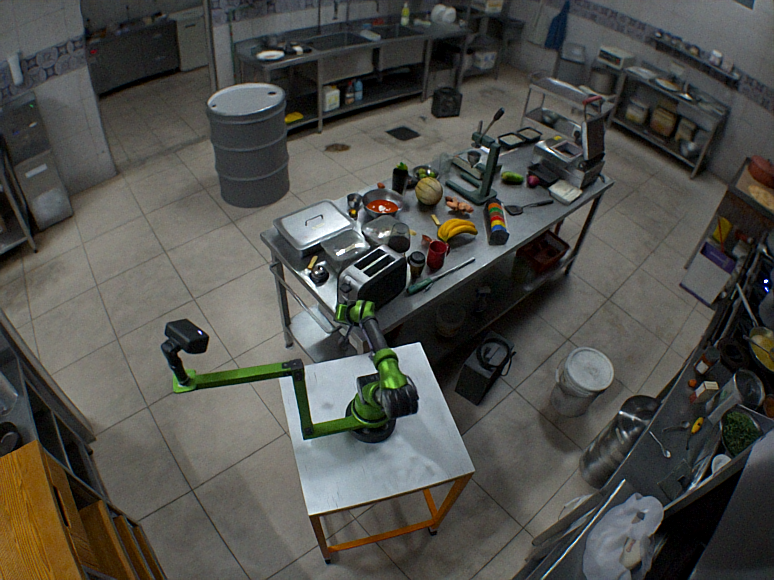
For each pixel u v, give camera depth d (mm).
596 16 5331
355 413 1409
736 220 2985
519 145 2928
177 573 1719
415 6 5118
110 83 5262
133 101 5226
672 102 5101
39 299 2786
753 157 3100
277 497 2078
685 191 4575
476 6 5466
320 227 2069
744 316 2050
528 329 2971
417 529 1840
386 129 4801
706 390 1552
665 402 1642
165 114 4915
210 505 1999
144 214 3543
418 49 4817
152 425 2263
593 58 5720
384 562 1891
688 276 3294
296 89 4828
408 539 1981
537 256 3160
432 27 5002
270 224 3539
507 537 2001
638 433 1871
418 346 1739
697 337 3006
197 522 1924
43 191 3111
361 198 2322
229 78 4191
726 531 633
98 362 2496
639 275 3450
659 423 1571
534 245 3168
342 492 1316
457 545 1968
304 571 1826
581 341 2924
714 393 1673
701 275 3191
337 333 2567
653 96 5286
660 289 3352
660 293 3318
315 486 1322
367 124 4858
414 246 2129
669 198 4402
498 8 5458
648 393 2642
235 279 3097
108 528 1425
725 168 4884
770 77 3804
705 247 3272
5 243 2896
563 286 3287
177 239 3347
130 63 5277
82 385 2364
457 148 4618
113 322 2729
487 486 2198
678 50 4459
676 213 4203
